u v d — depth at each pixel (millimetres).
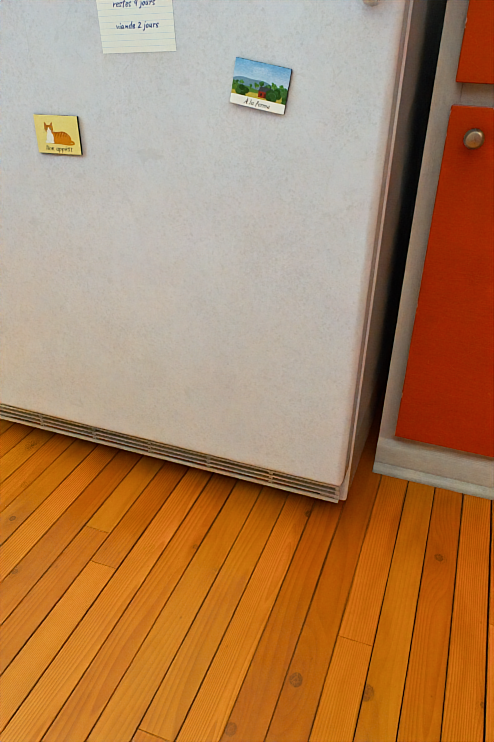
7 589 967
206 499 1157
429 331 1073
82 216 947
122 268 965
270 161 813
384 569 1022
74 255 985
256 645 893
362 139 762
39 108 890
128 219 923
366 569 1021
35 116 893
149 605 948
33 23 836
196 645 890
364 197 793
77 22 815
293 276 875
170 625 918
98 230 949
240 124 804
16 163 944
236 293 918
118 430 1127
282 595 971
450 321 1052
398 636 912
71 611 935
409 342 1115
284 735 783
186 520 1108
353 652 887
